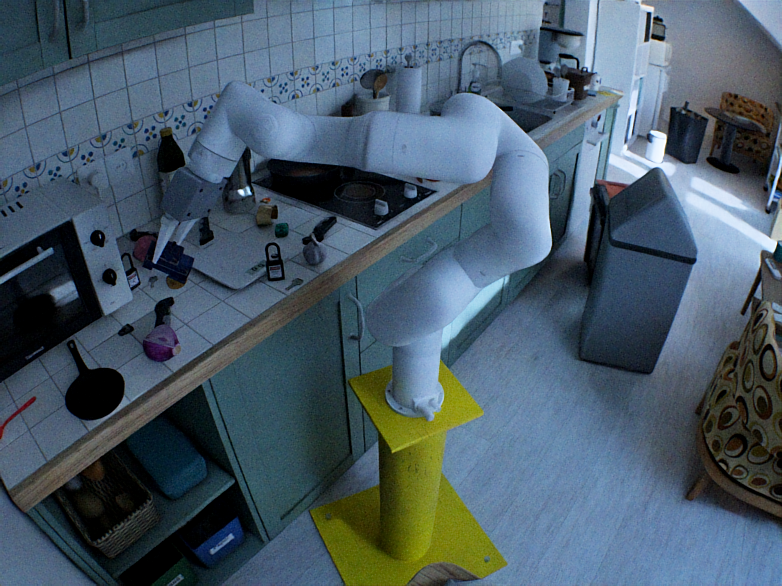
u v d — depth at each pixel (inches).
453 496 64.48
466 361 86.71
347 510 62.80
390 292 32.50
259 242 47.78
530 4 107.62
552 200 92.22
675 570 51.71
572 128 85.48
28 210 34.92
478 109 25.39
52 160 40.67
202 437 45.53
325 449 57.28
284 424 48.89
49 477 26.36
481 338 91.49
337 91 69.93
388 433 39.83
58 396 31.75
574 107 92.88
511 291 90.18
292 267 45.54
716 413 56.92
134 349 36.36
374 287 52.70
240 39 53.27
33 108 36.76
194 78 50.72
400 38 76.04
